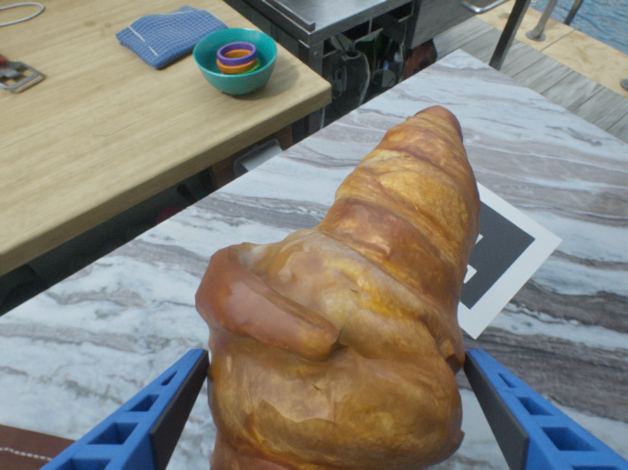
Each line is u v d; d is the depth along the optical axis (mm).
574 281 210
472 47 1905
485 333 193
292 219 228
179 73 466
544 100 291
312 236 98
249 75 401
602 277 211
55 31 509
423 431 79
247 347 88
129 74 463
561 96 1714
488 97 292
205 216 228
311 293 85
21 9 536
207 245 218
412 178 103
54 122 417
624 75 1804
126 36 486
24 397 174
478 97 291
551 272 212
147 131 412
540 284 208
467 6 686
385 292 84
